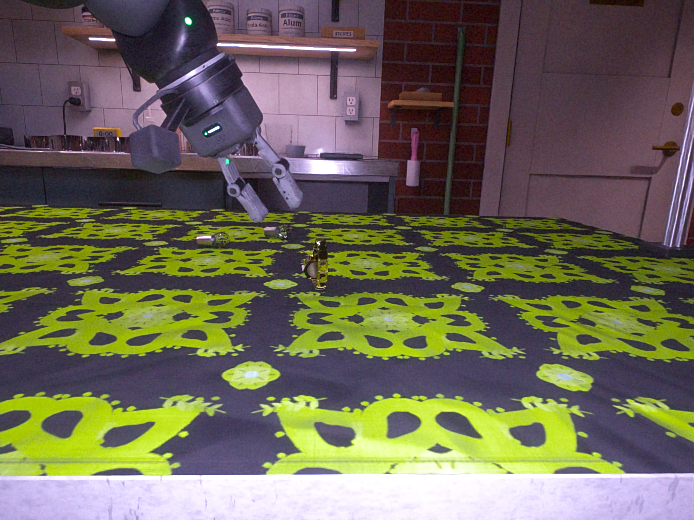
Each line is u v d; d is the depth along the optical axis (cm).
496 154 186.5
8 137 156.1
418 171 182.6
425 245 68.0
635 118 187.6
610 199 196.3
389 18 173.8
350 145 184.3
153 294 41.3
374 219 93.9
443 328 35.3
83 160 121.4
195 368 27.6
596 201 196.2
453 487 19.2
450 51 177.6
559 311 40.1
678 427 22.9
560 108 185.1
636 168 192.6
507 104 182.0
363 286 45.8
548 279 50.7
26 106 174.8
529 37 178.0
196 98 33.5
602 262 60.2
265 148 38.3
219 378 26.5
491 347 32.0
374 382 26.5
